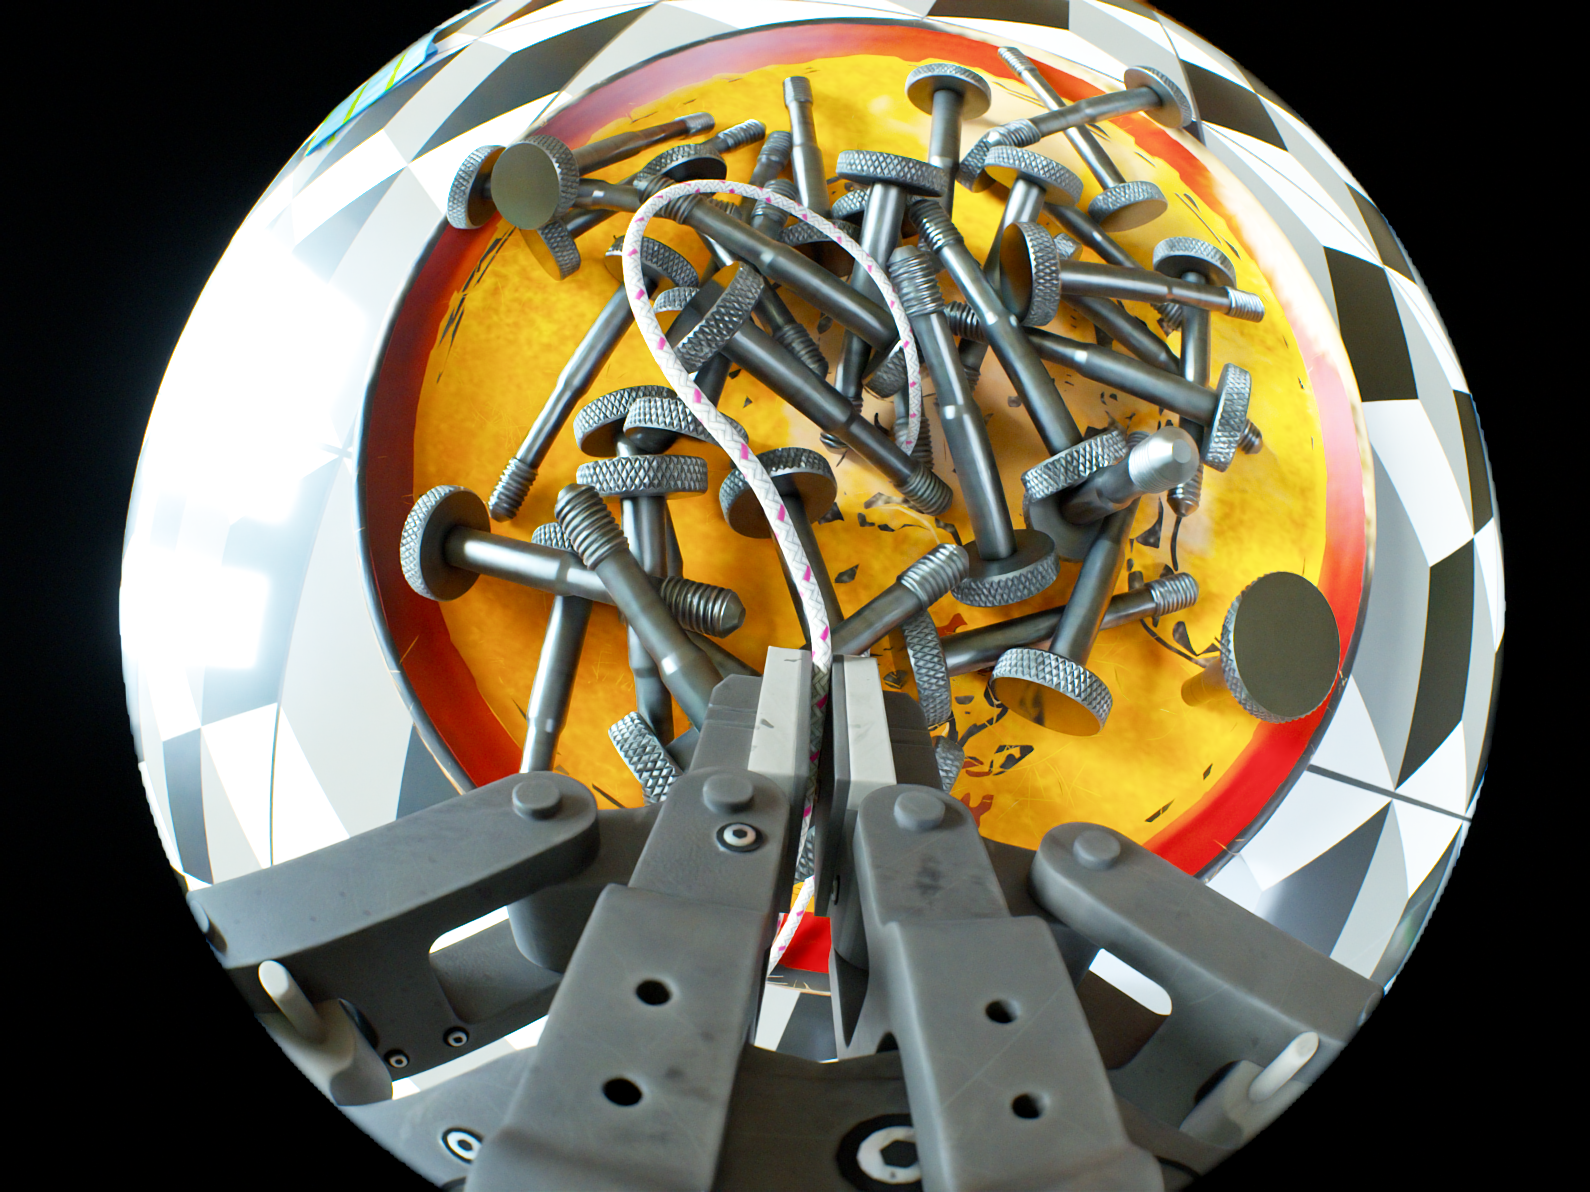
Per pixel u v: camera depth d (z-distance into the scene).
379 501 0.156
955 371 0.146
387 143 0.231
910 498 0.176
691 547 0.181
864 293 0.161
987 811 0.162
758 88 0.181
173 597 0.212
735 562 0.181
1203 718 0.159
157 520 0.218
